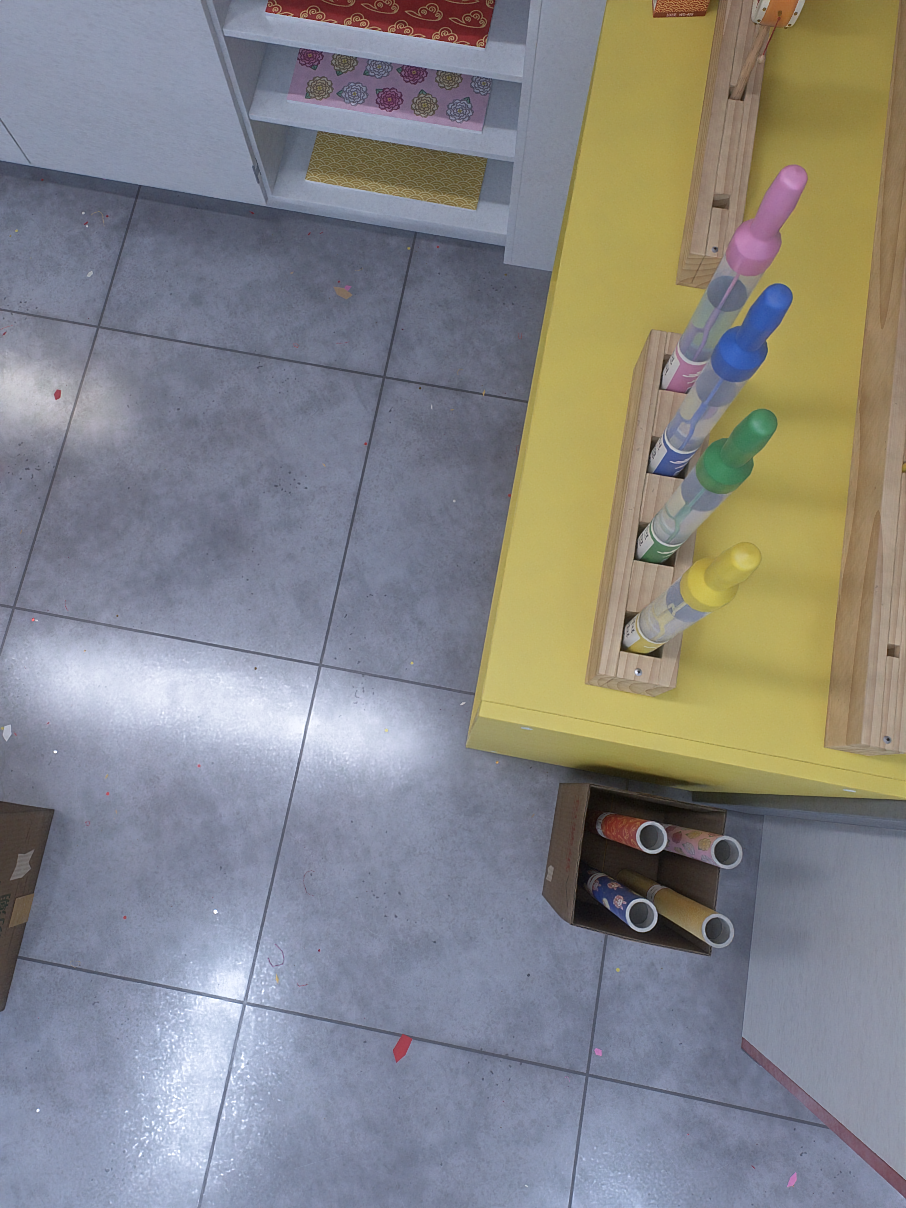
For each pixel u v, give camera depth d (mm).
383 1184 1413
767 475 868
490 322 1742
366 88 1502
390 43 1326
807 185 938
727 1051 1452
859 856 1163
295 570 1634
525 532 857
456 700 1580
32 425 1701
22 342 1739
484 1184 1412
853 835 1190
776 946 1380
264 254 1778
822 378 890
